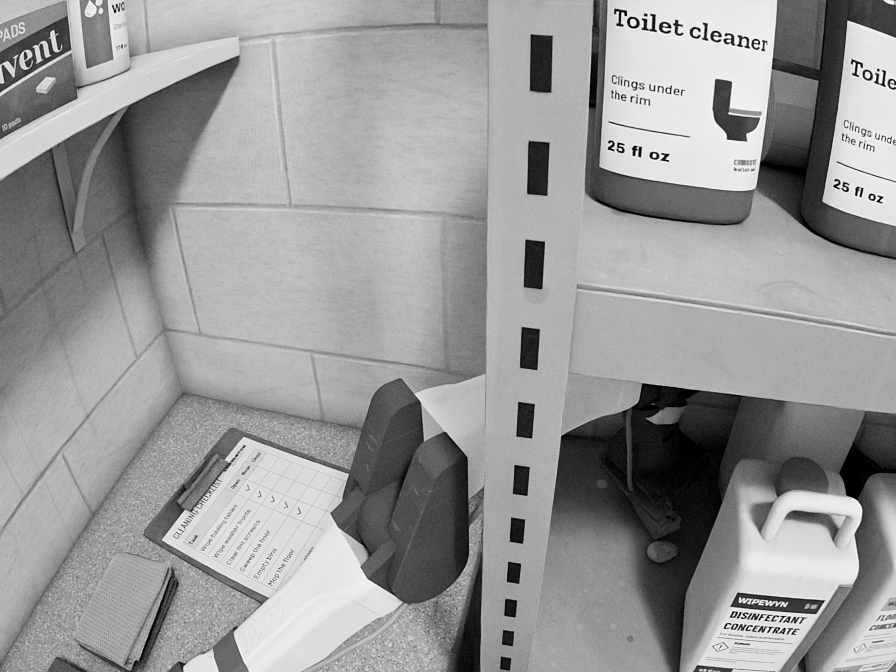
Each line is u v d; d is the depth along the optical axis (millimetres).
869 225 270
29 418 595
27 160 341
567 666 535
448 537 398
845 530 371
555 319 253
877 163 251
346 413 881
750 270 258
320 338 818
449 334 766
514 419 286
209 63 558
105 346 744
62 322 649
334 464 823
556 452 291
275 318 818
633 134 280
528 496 311
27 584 575
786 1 463
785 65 415
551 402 276
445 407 410
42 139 353
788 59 494
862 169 257
